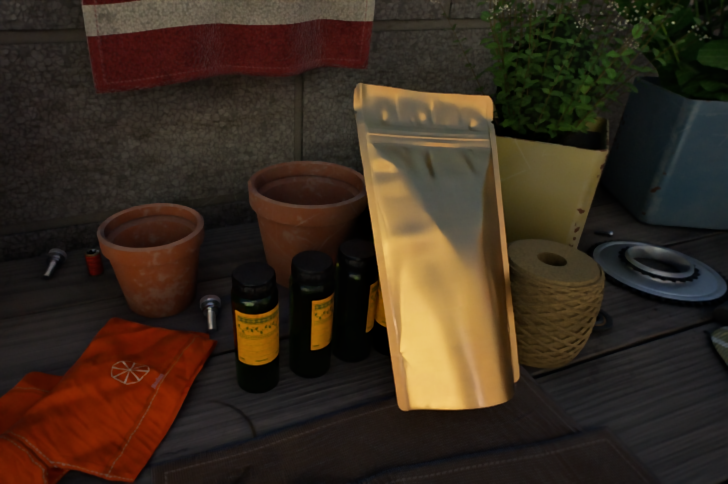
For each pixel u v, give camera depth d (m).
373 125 0.336
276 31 0.471
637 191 0.635
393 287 0.325
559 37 0.437
